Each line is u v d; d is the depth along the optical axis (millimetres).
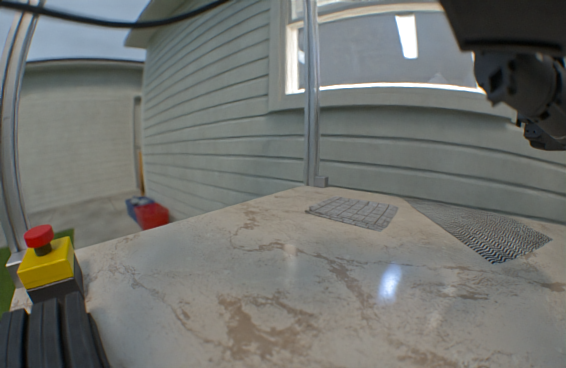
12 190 104
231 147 1286
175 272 215
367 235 323
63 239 146
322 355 118
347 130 839
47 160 2094
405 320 139
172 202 1993
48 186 2161
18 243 113
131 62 2934
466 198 583
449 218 367
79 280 139
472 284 158
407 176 725
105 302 139
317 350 123
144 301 158
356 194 597
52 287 99
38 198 1976
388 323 140
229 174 1344
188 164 1648
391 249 270
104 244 250
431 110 619
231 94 1211
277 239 317
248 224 375
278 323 153
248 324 151
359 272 224
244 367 107
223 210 450
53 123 2076
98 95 2749
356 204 482
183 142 1658
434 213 406
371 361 106
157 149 2052
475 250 224
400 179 744
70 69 2062
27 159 1704
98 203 2746
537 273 116
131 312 138
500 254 193
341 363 109
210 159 1445
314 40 595
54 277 103
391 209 440
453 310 132
